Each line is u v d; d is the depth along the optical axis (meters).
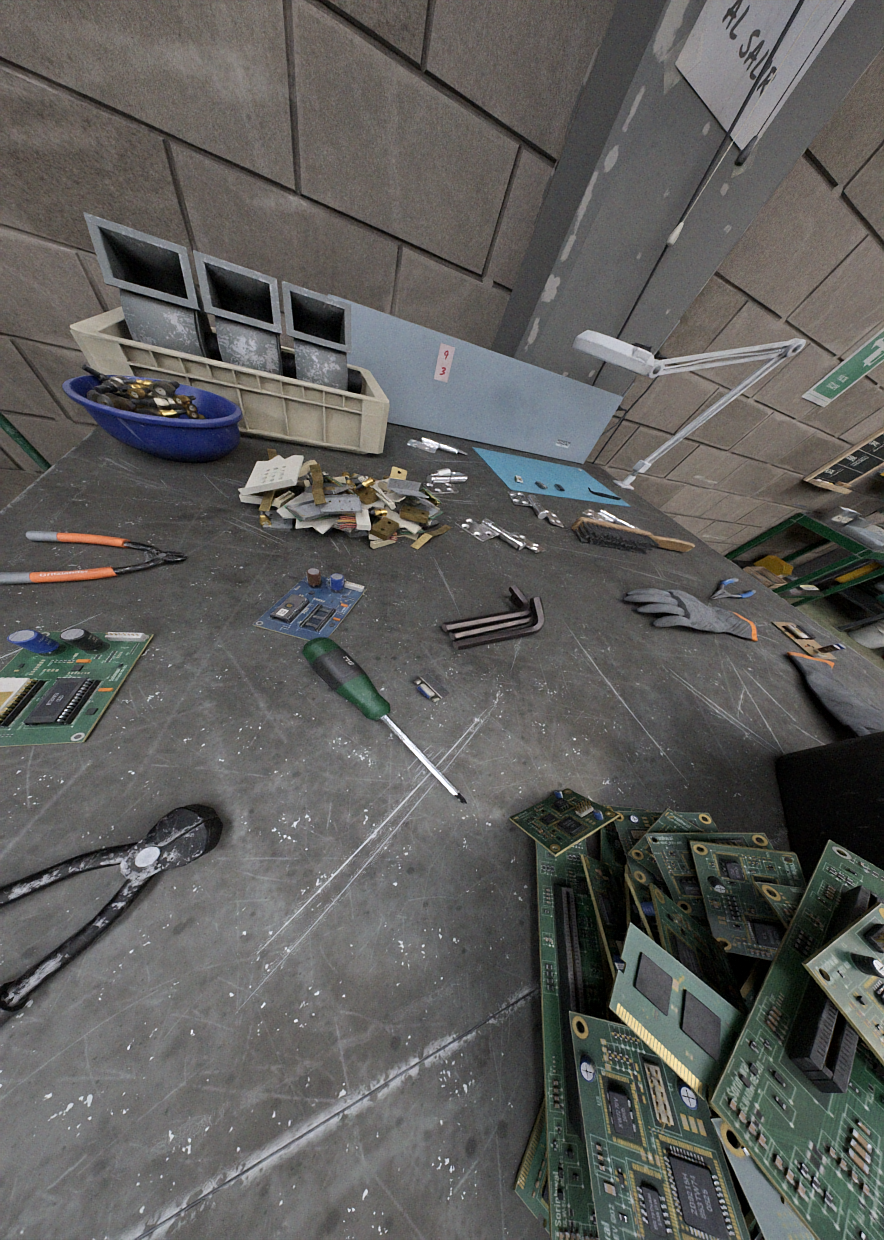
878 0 0.426
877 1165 0.079
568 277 0.622
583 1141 0.119
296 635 0.271
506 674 0.308
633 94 0.462
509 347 0.768
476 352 0.692
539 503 0.618
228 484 0.405
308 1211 0.111
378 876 0.178
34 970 0.122
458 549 0.446
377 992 0.149
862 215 0.760
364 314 0.596
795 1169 0.078
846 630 2.736
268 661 0.250
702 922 0.168
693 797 0.269
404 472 0.488
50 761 0.174
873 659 2.464
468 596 0.378
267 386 0.458
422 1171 0.121
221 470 0.423
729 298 0.860
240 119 0.495
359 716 0.239
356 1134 0.123
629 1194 0.100
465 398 0.761
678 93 0.459
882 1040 0.092
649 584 0.535
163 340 0.430
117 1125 0.112
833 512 1.970
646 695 0.342
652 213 0.565
